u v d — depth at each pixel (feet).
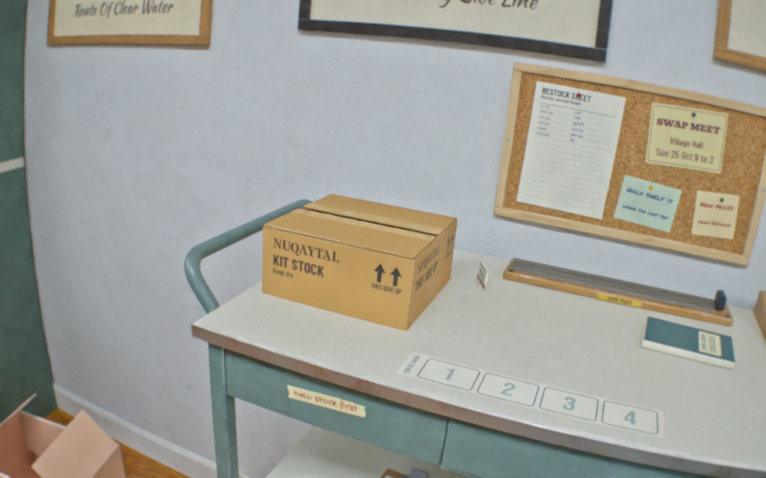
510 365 2.259
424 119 3.471
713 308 2.791
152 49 4.051
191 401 4.891
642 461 1.797
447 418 2.091
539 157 3.256
